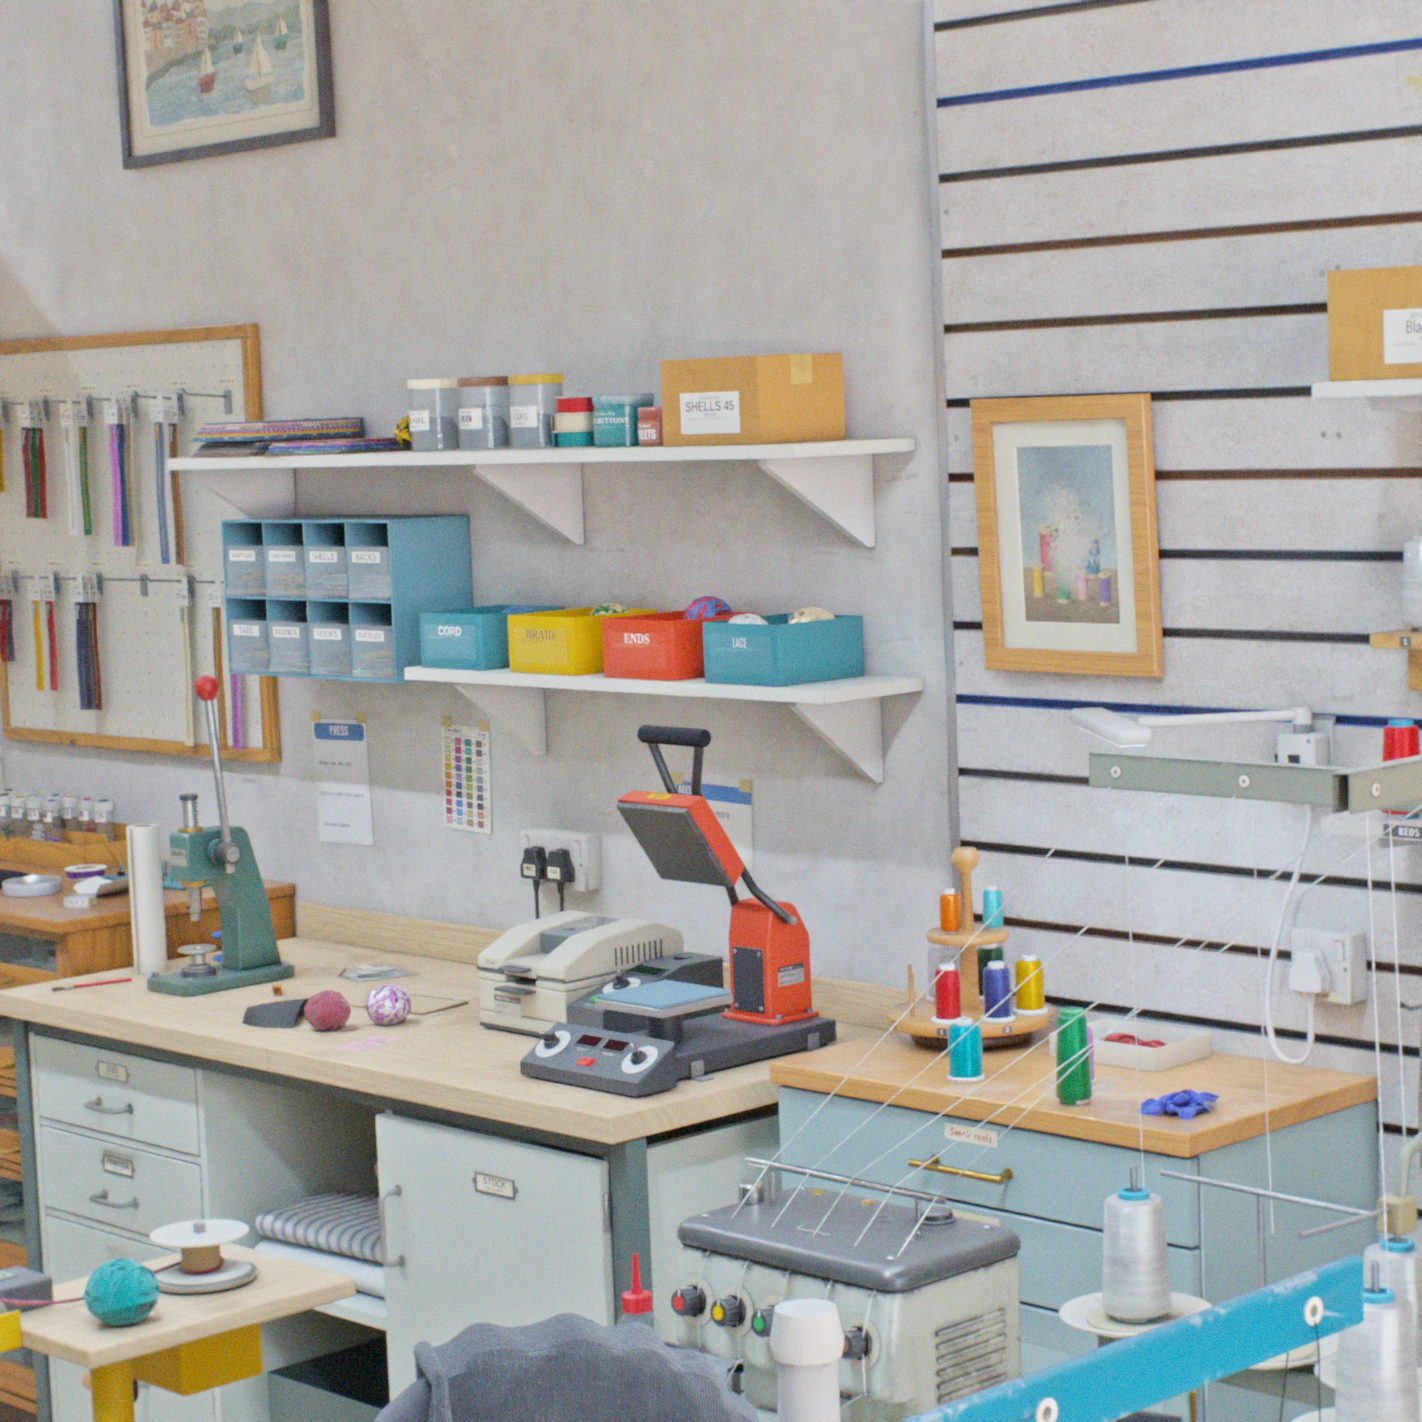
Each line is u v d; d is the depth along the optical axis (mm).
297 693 5461
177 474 5587
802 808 4604
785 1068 4104
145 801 5830
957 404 4312
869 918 4528
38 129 5873
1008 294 4209
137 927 5176
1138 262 4049
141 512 5714
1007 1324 2641
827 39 4424
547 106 4856
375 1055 4462
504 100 4926
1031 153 4158
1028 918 4289
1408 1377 2293
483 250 4996
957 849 4180
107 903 5362
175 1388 3224
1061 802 4227
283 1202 4852
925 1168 3906
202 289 5549
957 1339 2595
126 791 5872
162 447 5563
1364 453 3831
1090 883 4205
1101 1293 2815
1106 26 4049
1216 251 3959
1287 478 3915
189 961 5289
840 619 4424
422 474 5159
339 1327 4937
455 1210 4297
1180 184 3989
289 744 5492
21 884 5557
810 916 4614
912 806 4447
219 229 5496
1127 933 4186
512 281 4953
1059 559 4167
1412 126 3739
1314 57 3845
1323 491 3879
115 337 5714
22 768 6126
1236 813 4021
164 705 5720
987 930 4192
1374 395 3579
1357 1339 2292
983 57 4201
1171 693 4077
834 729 4406
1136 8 4012
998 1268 2630
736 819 4703
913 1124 3961
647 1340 2248
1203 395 4013
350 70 5193
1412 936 3848
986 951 4260
